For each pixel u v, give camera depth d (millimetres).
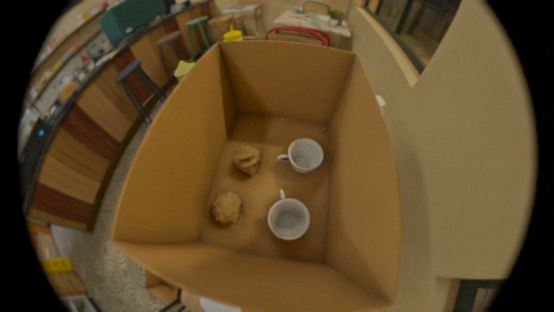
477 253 59
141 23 871
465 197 114
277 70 339
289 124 484
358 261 167
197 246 255
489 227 56
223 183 396
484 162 87
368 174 200
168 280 89
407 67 366
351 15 1233
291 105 442
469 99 115
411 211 238
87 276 513
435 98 209
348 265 189
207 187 362
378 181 170
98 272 605
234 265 200
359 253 172
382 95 490
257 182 399
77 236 704
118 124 1112
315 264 282
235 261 225
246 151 373
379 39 520
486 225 62
